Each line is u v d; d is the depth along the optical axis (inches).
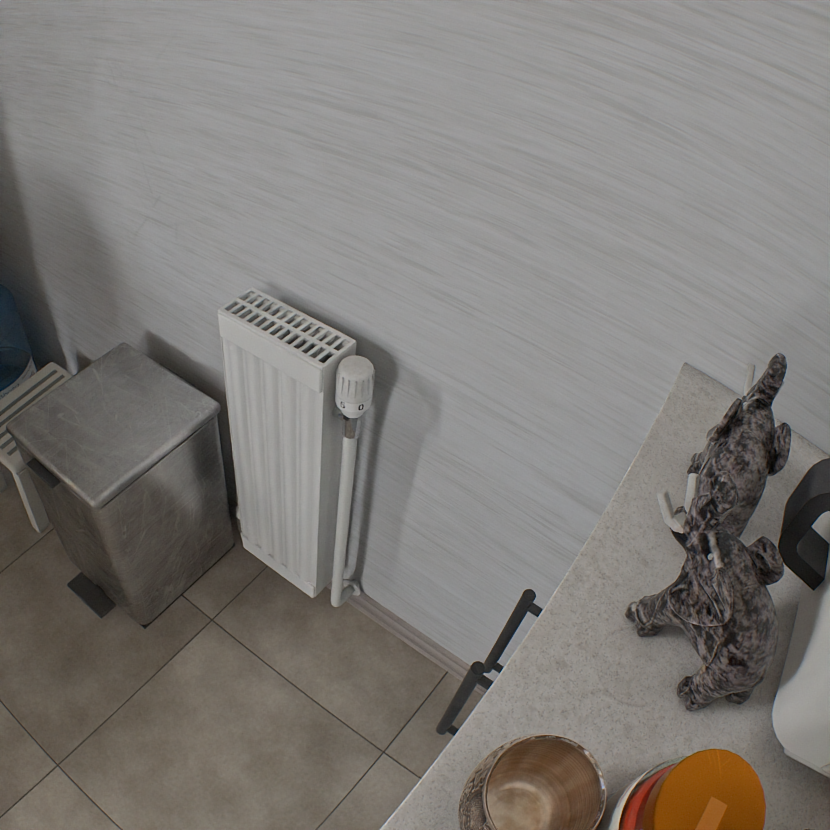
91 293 55.77
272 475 44.34
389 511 45.48
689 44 16.59
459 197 27.40
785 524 15.13
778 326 20.50
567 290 26.60
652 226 22.17
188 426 45.74
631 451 29.07
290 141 31.54
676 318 23.70
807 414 21.34
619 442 29.28
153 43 32.80
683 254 21.91
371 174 29.71
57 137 44.77
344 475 40.64
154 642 54.44
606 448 30.02
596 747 14.99
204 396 47.51
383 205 30.41
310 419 37.64
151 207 42.55
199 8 29.21
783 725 13.26
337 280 35.57
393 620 53.79
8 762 46.79
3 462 55.41
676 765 10.58
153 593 52.94
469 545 41.75
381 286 33.73
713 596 13.87
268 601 57.12
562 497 33.86
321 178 31.82
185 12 29.92
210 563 58.18
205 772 47.37
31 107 44.57
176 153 37.59
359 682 52.35
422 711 50.64
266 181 34.38
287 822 44.91
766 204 18.21
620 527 19.37
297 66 28.23
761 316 20.85
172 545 51.61
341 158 30.22
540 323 28.58
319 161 31.20
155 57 33.44
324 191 32.24
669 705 15.55
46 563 59.12
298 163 32.15
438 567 45.56
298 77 28.63
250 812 45.38
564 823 13.17
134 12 31.99
